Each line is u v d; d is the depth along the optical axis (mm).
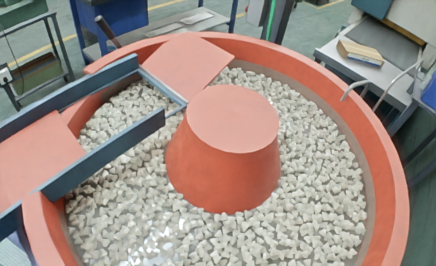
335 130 821
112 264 461
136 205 559
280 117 824
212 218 572
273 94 891
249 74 958
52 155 529
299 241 543
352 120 757
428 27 1351
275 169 601
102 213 532
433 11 1264
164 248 506
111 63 718
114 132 691
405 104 877
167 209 571
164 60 784
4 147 519
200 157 522
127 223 531
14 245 616
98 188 573
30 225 370
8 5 1151
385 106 1825
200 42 785
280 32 1000
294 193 629
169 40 817
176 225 538
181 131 571
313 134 786
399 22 1496
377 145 644
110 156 552
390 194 534
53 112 618
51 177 446
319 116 844
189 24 2606
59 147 547
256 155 507
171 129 728
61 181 463
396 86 1029
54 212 455
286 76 928
